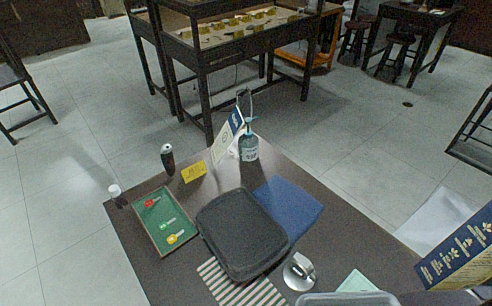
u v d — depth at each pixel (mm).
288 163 913
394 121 2362
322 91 2782
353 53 3513
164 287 615
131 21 2285
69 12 3725
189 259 665
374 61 3314
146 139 2251
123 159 2072
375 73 2959
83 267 1432
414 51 3117
